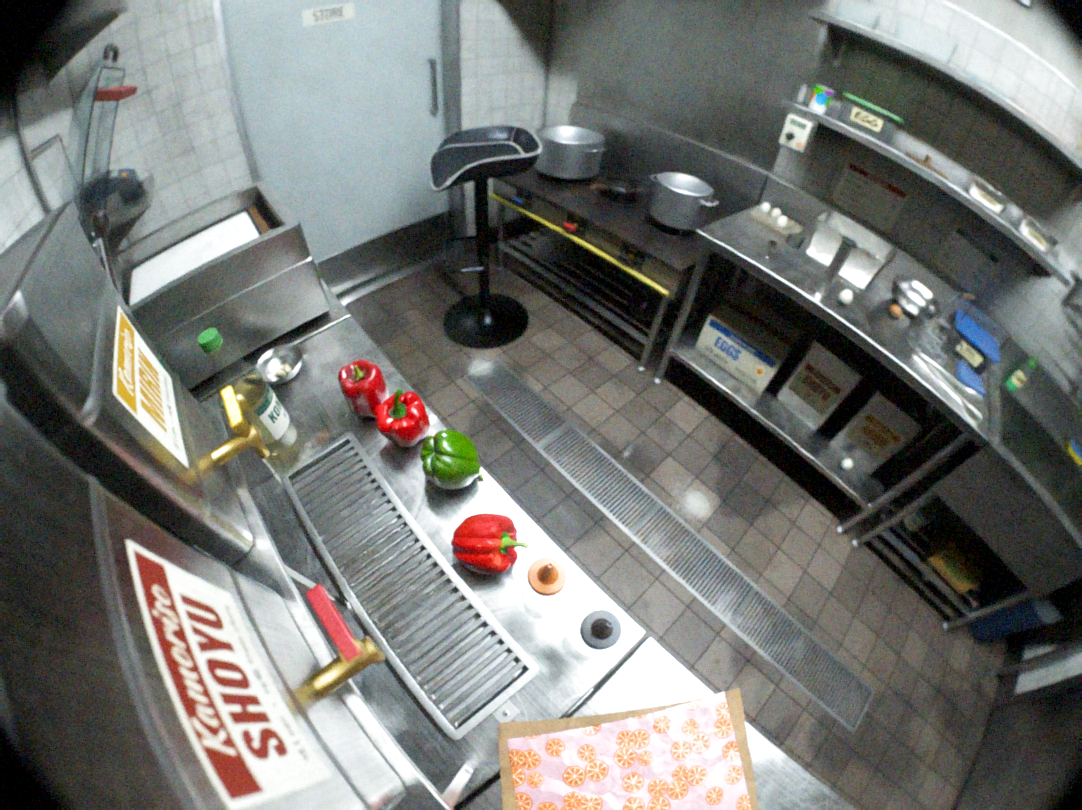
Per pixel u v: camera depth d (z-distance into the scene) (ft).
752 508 5.061
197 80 2.800
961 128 2.567
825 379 4.539
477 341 6.472
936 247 3.574
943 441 4.596
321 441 2.191
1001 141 2.261
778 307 5.875
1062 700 1.815
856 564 4.586
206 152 3.514
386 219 6.744
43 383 0.404
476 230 5.431
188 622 0.510
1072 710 1.520
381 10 3.976
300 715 0.649
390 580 1.705
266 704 0.563
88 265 0.665
